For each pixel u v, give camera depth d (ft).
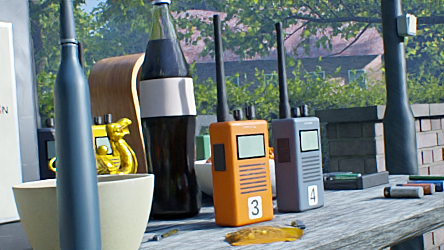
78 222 1.401
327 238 1.993
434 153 11.182
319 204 2.704
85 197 1.413
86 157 1.429
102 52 112.042
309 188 2.650
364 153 9.741
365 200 2.871
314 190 2.678
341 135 9.959
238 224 2.327
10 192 2.049
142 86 2.682
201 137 3.982
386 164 8.652
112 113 3.543
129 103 3.474
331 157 10.093
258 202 2.392
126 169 2.484
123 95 3.480
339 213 2.518
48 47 86.233
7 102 2.056
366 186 3.345
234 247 1.943
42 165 2.782
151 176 1.632
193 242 2.077
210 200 3.282
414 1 156.009
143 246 2.063
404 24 8.458
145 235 2.285
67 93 1.435
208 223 2.478
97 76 3.577
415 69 161.520
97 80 3.568
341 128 9.954
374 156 9.666
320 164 2.725
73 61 1.462
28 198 1.526
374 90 35.762
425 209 2.508
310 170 2.664
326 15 79.362
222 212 2.360
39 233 1.537
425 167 10.876
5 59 2.058
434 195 2.889
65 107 1.432
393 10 8.563
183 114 2.653
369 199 2.898
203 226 2.409
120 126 2.484
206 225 2.430
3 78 2.050
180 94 2.655
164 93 2.636
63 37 1.468
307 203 2.635
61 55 1.468
